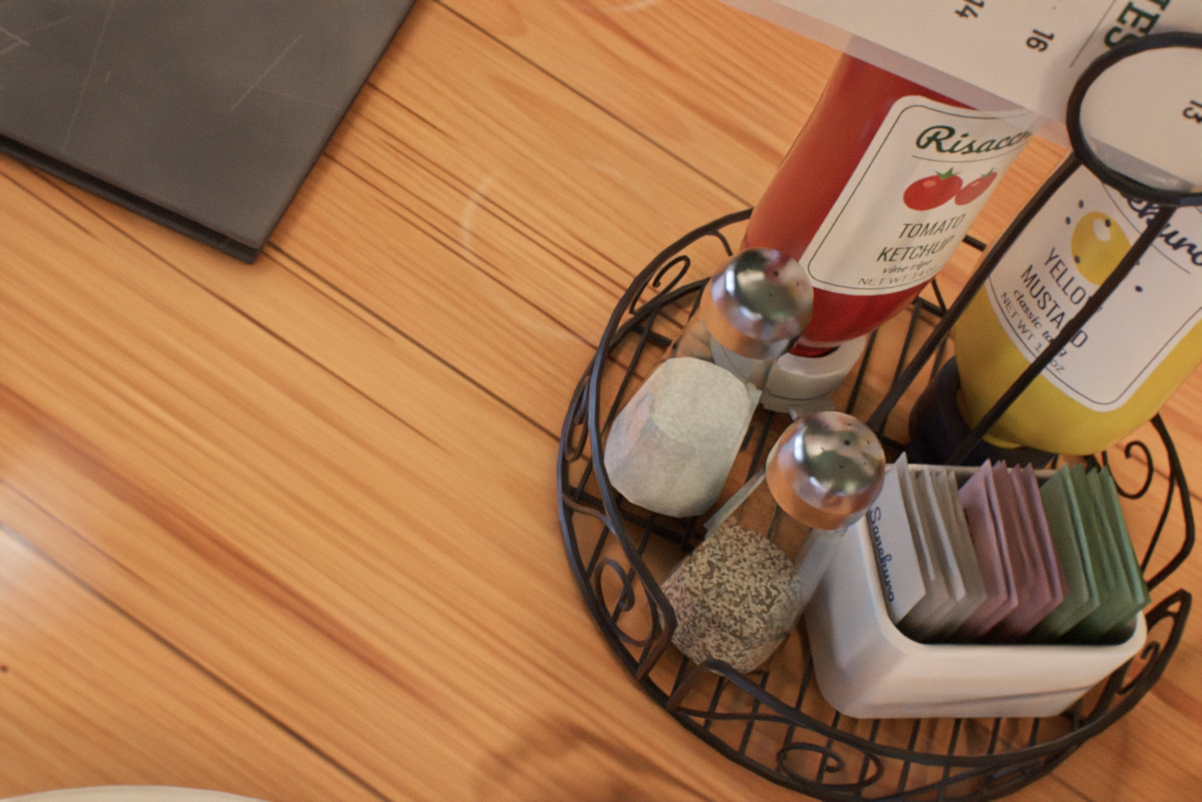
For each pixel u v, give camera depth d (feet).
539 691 1.679
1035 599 1.607
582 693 1.689
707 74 2.183
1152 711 1.849
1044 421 1.742
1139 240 1.440
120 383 1.738
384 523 1.732
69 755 1.530
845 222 1.620
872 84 1.496
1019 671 1.646
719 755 1.692
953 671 1.628
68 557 1.627
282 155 1.886
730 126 2.145
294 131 1.908
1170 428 2.068
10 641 1.571
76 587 1.614
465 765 1.620
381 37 2.014
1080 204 1.595
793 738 1.722
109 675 1.578
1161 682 1.871
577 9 2.185
